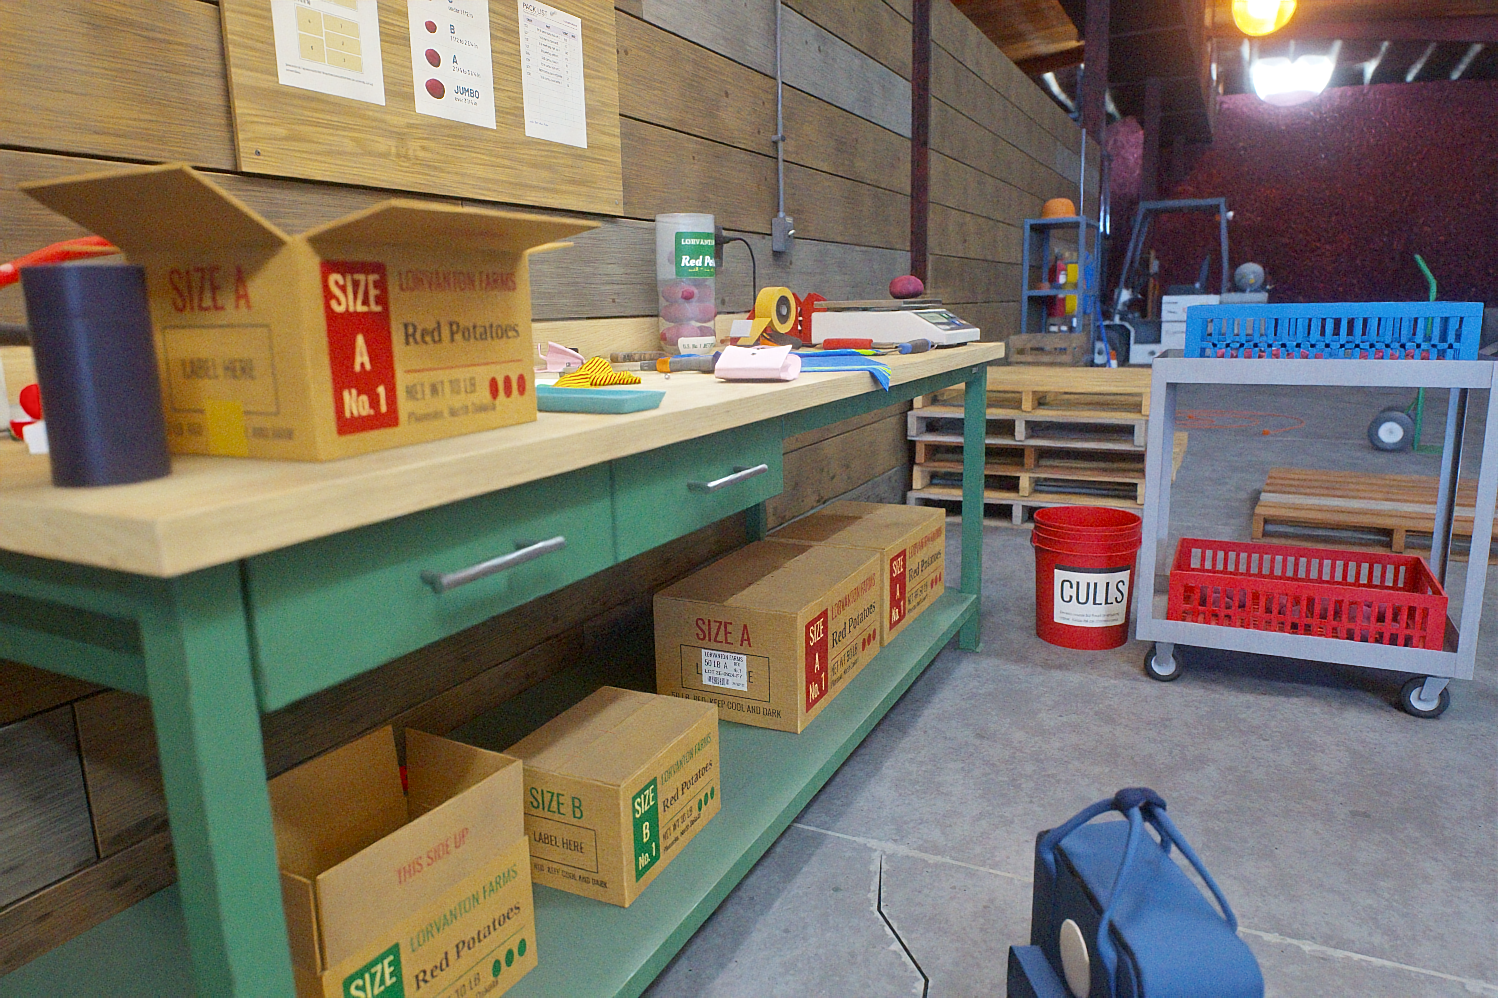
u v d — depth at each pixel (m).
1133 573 2.813
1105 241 12.527
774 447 1.504
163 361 0.872
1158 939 0.958
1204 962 0.934
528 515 0.990
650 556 2.646
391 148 1.737
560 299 2.224
